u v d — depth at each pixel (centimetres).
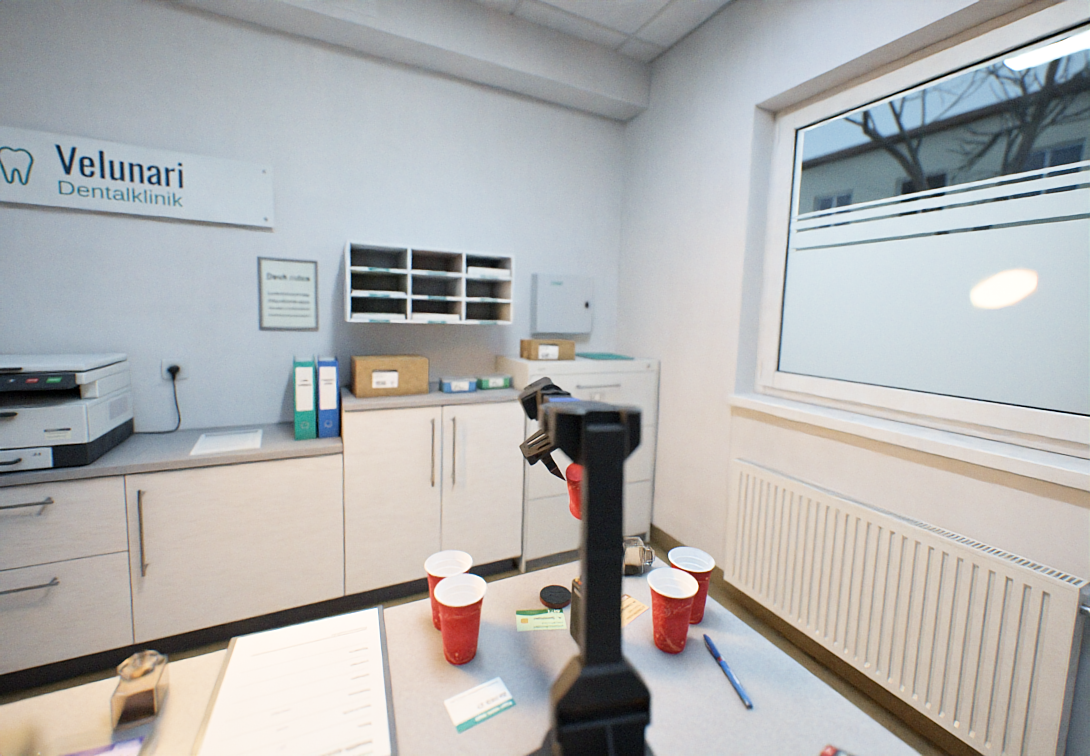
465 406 199.1
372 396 191.2
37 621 143.1
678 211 235.0
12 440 137.2
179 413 188.1
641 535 255.7
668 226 241.9
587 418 47.2
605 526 45.2
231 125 189.4
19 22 159.8
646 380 244.0
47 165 164.3
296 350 208.1
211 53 184.2
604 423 47.6
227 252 193.0
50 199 165.4
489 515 209.3
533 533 221.8
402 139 219.6
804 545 165.6
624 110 259.5
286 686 63.7
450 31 203.8
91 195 170.2
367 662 68.5
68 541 144.5
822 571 160.3
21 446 138.2
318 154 204.5
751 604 197.5
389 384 194.2
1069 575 110.4
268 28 191.8
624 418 45.9
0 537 137.5
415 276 214.7
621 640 45.5
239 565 166.3
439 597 70.4
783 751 56.8
